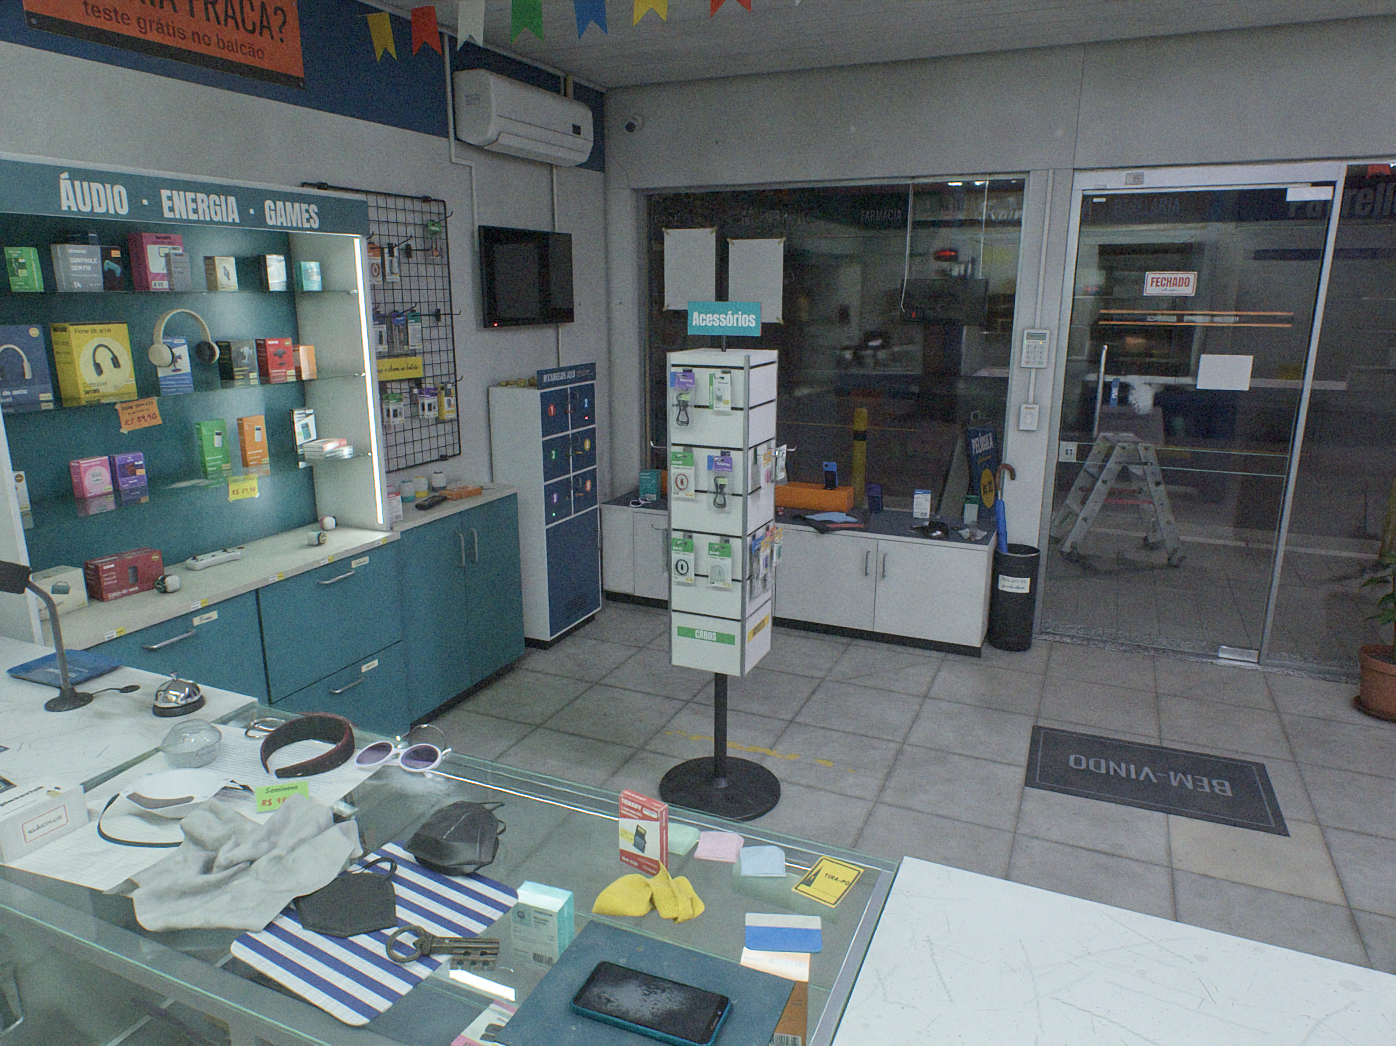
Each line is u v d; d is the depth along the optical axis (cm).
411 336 368.0
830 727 366.0
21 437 240.9
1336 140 366.5
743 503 277.6
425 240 374.2
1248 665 425.6
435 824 122.2
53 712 166.2
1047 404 431.9
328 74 321.3
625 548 494.8
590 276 493.1
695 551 288.2
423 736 358.0
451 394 370.4
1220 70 376.7
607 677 412.2
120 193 224.5
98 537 262.3
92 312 254.4
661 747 349.9
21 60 233.1
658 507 487.8
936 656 436.3
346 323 309.9
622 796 120.9
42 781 131.4
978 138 418.6
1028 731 363.0
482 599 383.8
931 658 433.9
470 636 378.8
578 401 435.7
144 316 268.1
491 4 340.9
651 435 549.1
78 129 247.3
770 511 299.1
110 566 250.8
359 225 295.4
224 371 284.6
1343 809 309.3
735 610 287.1
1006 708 382.8
